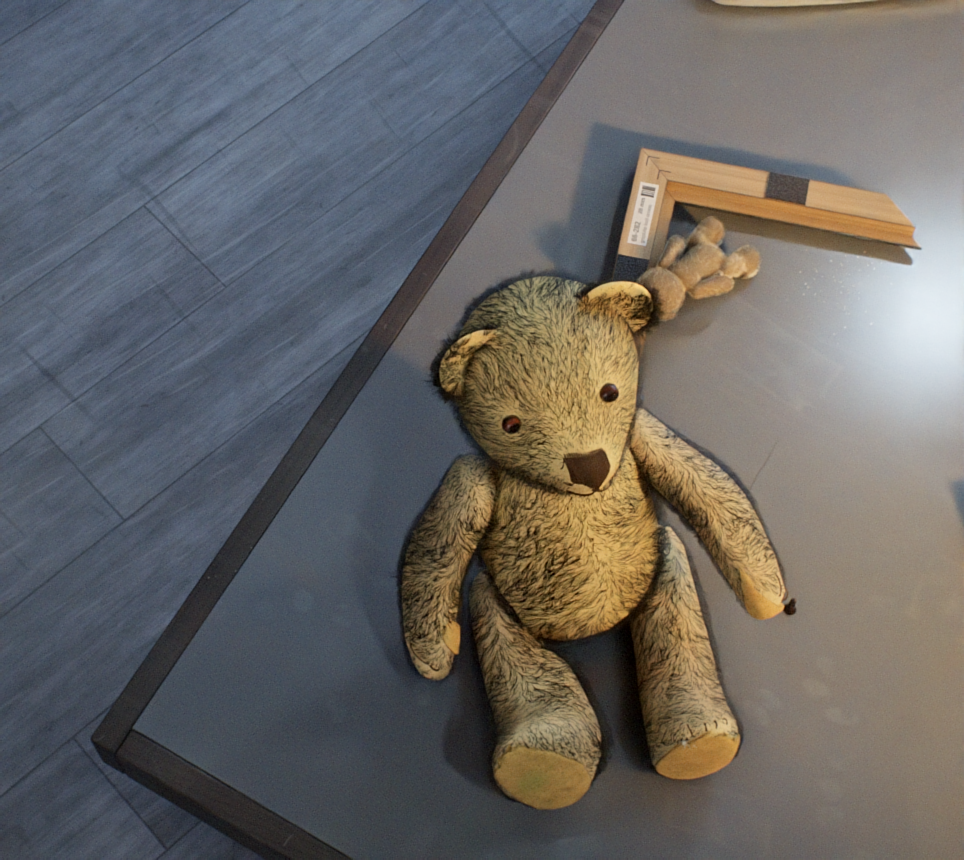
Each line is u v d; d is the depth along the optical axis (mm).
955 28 1214
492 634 953
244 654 1002
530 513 895
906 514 1043
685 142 1170
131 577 1947
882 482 1053
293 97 2257
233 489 1997
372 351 1095
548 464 840
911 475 1055
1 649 1908
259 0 2331
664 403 1078
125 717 985
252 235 2158
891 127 1175
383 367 1090
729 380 1086
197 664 999
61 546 1964
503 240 1134
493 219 1141
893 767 972
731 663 1000
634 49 1206
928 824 957
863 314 1108
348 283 2126
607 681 995
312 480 1054
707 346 1097
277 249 2149
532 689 927
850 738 980
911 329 1103
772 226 1139
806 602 1017
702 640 957
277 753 975
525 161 1163
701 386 1084
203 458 2015
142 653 1905
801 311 1109
